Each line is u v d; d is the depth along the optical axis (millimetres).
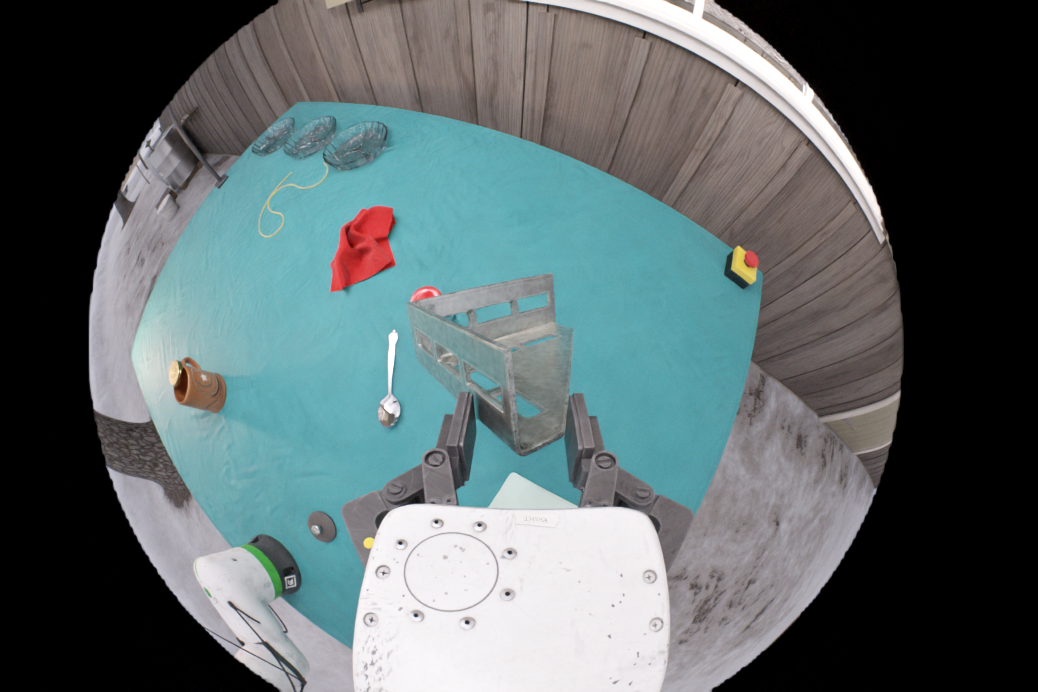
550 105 782
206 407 492
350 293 604
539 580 73
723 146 582
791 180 494
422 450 525
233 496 488
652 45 423
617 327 577
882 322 427
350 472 514
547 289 315
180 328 599
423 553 82
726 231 840
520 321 308
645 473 506
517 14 484
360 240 607
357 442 528
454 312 270
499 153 697
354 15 530
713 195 759
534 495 499
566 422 167
